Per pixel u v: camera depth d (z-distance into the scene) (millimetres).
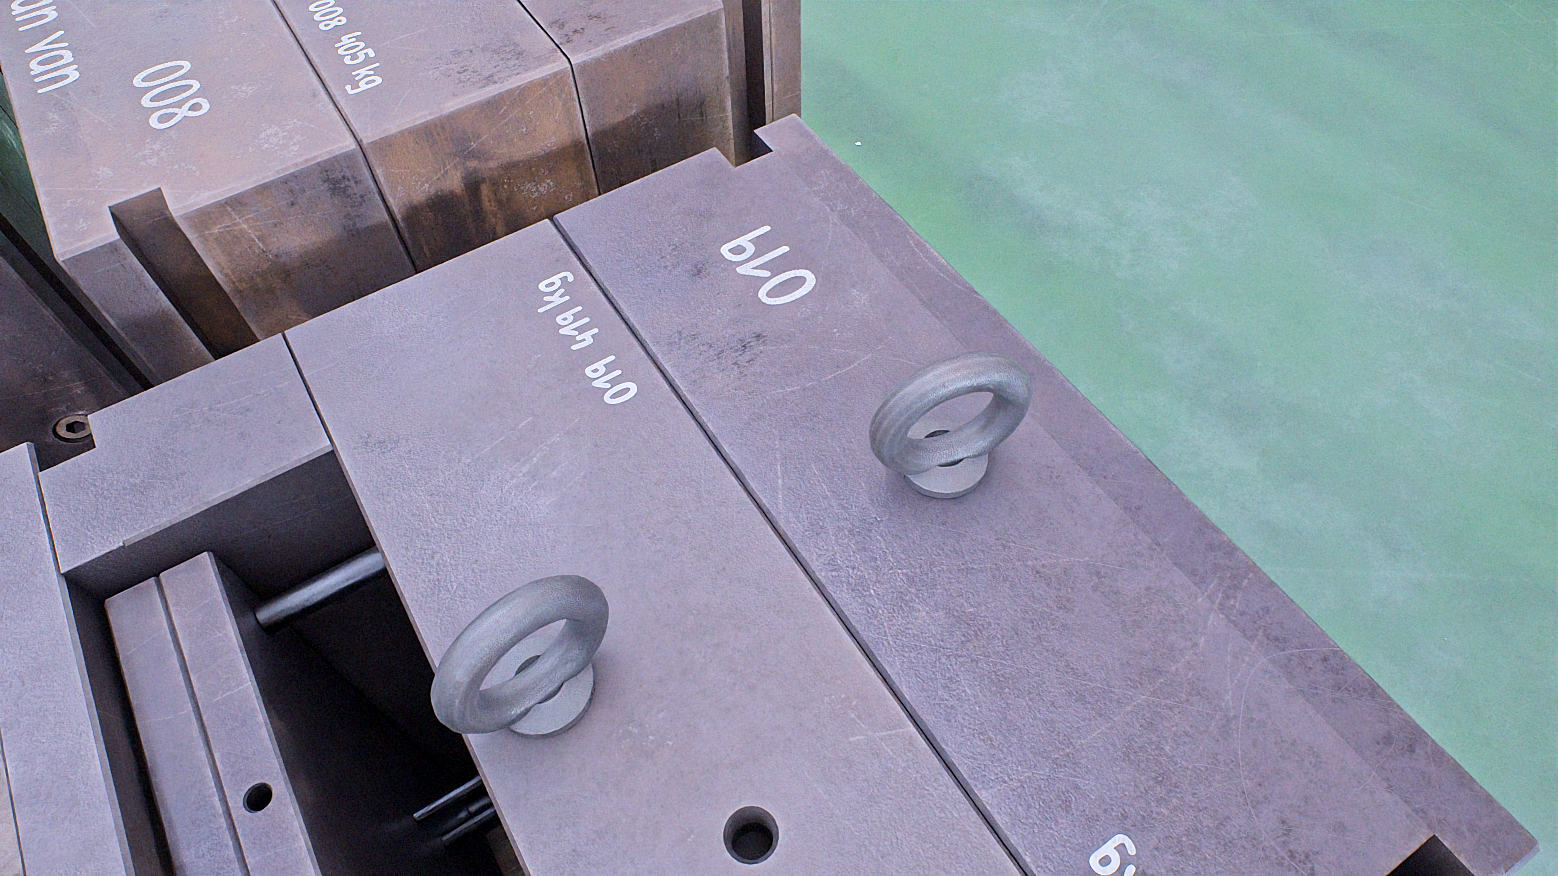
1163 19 1831
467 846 685
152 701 411
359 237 561
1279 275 1463
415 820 571
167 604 437
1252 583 407
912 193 1582
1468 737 1073
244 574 486
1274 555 1204
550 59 556
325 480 471
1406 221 1520
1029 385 406
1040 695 383
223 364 488
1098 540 420
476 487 443
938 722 378
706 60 606
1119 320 1421
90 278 493
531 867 352
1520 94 1685
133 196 500
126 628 430
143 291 513
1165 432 1310
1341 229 1513
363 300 510
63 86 554
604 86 579
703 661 394
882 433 401
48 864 356
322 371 484
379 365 485
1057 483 437
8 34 585
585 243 529
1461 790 359
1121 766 367
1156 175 1592
